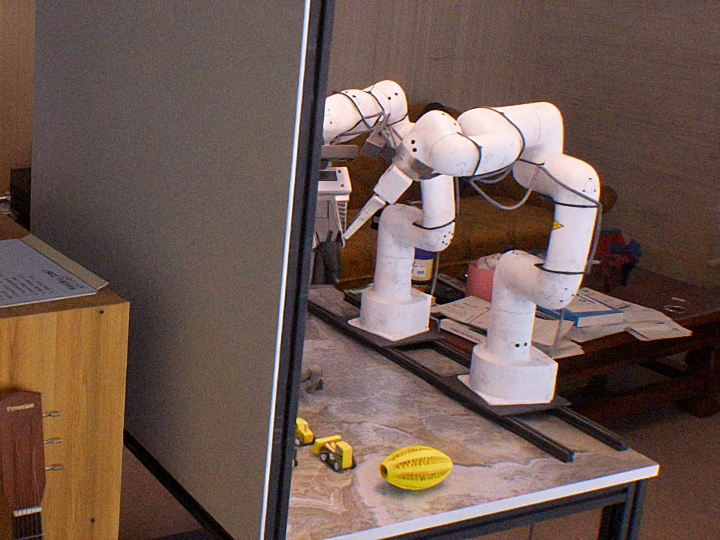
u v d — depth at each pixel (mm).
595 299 3970
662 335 3683
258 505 1639
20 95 5536
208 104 1694
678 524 3394
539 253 2116
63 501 1826
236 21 1603
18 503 1694
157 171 1866
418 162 1976
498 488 1862
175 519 3321
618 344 3770
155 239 1890
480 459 1959
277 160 1530
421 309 2456
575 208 1960
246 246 1620
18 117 5561
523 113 2006
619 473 1929
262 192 1570
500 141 1939
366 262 4694
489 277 3821
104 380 1801
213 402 1743
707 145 5530
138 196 1940
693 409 4130
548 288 2001
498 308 2125
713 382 4092
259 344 1605
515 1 6285
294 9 1468
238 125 1618
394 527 1744
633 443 3911
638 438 3950
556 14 6305
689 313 3902
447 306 3736
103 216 2084
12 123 5555
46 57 2294
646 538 3310
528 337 2125
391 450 1980
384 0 5899
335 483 1859
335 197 2156
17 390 1691
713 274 5603
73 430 1800
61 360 1758
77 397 1787
